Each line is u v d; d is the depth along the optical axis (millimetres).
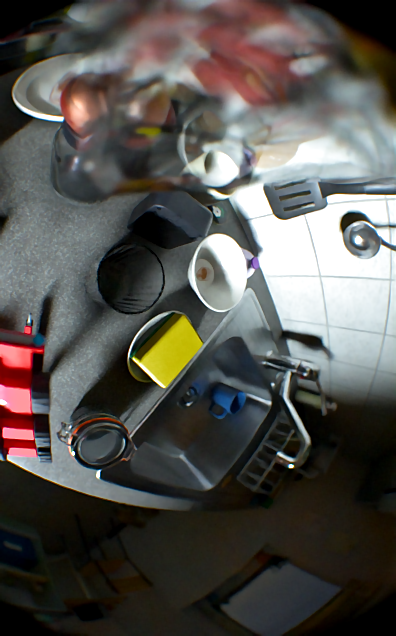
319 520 730
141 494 324
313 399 664
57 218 193
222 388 622
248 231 402
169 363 260
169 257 301
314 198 226
